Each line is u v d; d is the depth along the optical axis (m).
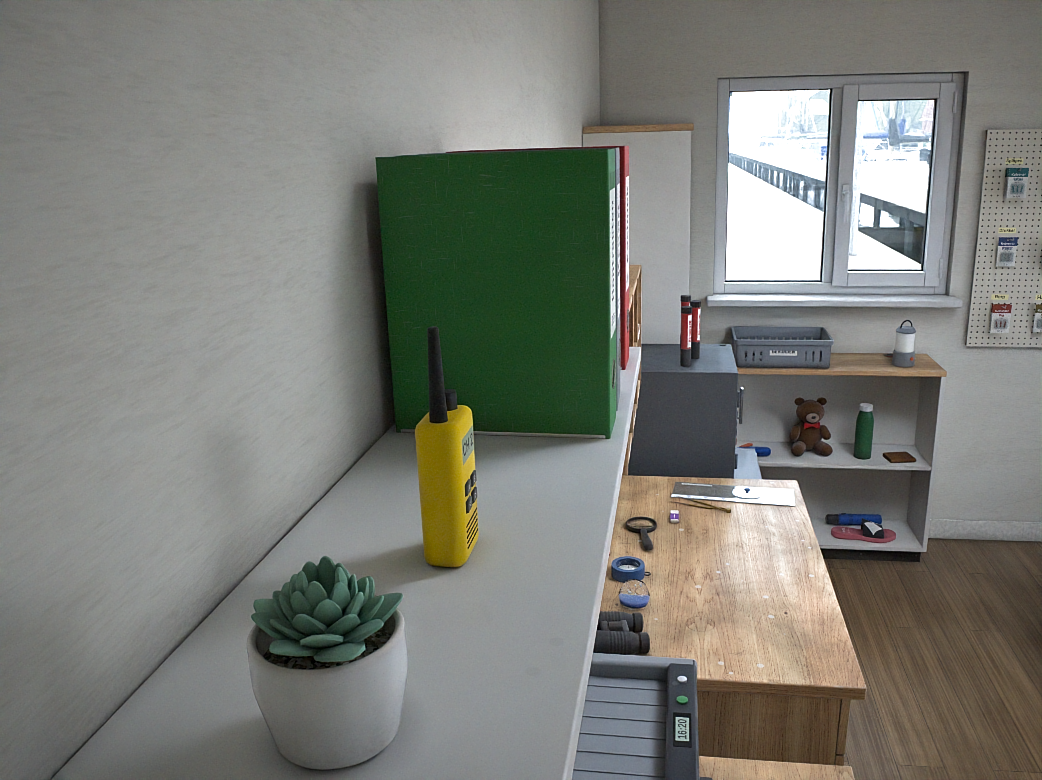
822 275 3.747
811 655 1.729
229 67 0.619
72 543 0.463
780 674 1.672
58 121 0.445
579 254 0.872
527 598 0.608
